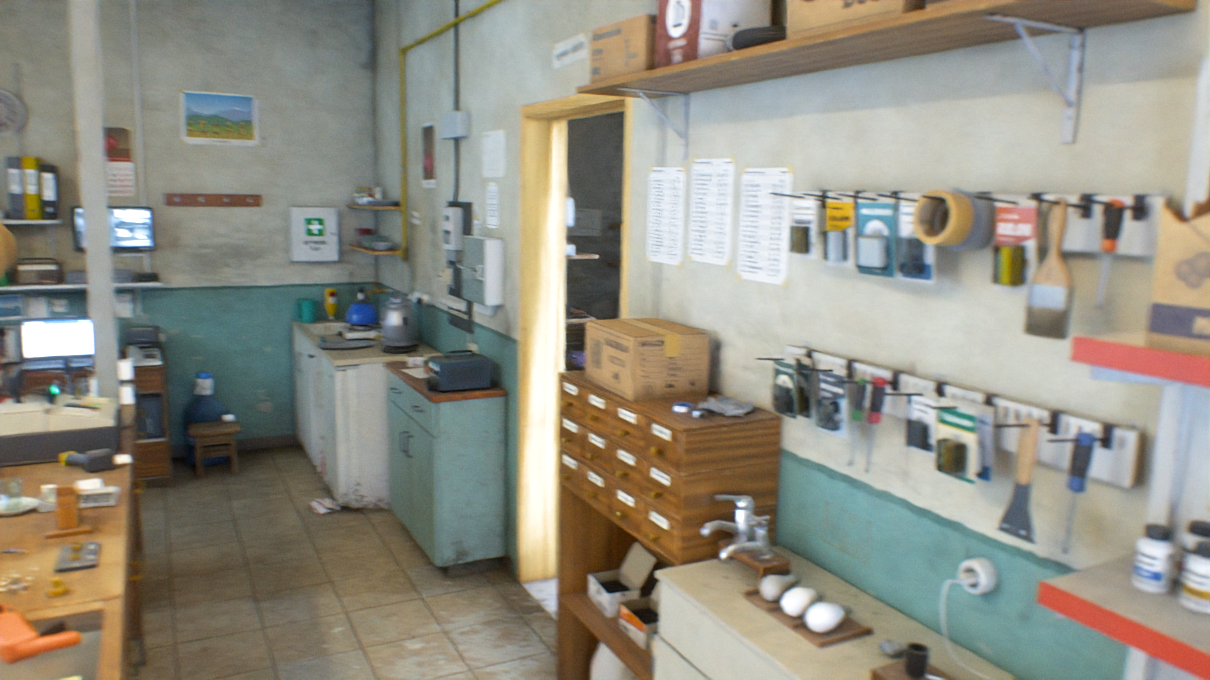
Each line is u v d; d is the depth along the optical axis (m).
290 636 3.531
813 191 2.076
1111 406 1.491
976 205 1.598
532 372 3.923
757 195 2.331
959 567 1.802
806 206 2.010
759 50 1.859
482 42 4.115
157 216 5.571
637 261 2.926
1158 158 1.395
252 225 5.841
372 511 4.922
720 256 2.498
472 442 4.036
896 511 1.952
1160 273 1.121
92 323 3.058
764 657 1.767
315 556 4.314
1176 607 1.192
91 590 1.876
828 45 1.730
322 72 5.895
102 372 3.095
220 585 3.969
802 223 2.031
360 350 5.002
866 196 1.850
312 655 3.391
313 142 5.938
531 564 4.070
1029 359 1.630
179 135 5.558
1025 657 1.670
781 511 2.318
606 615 2.762
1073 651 1.578
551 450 4.012
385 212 5.968
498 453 4.104
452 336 4.782
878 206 1.824
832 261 1.975
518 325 3.910
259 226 5.862
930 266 1.724
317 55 5.864
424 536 4.201
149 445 5.137
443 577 4.114
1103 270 1.490
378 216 6.155
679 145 2.657
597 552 2.947
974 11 1.383
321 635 3.547
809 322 2.177
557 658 2.944
